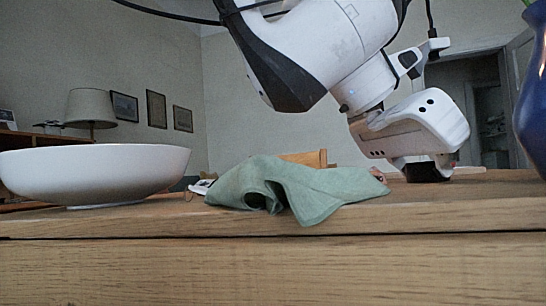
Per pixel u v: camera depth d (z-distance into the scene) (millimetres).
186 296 243
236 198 247
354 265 204
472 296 183
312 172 327
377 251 200
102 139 2726
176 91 3920
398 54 408
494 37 3447
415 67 440
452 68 5455
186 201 415
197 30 4554
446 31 3626
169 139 3693
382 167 3835
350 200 243
